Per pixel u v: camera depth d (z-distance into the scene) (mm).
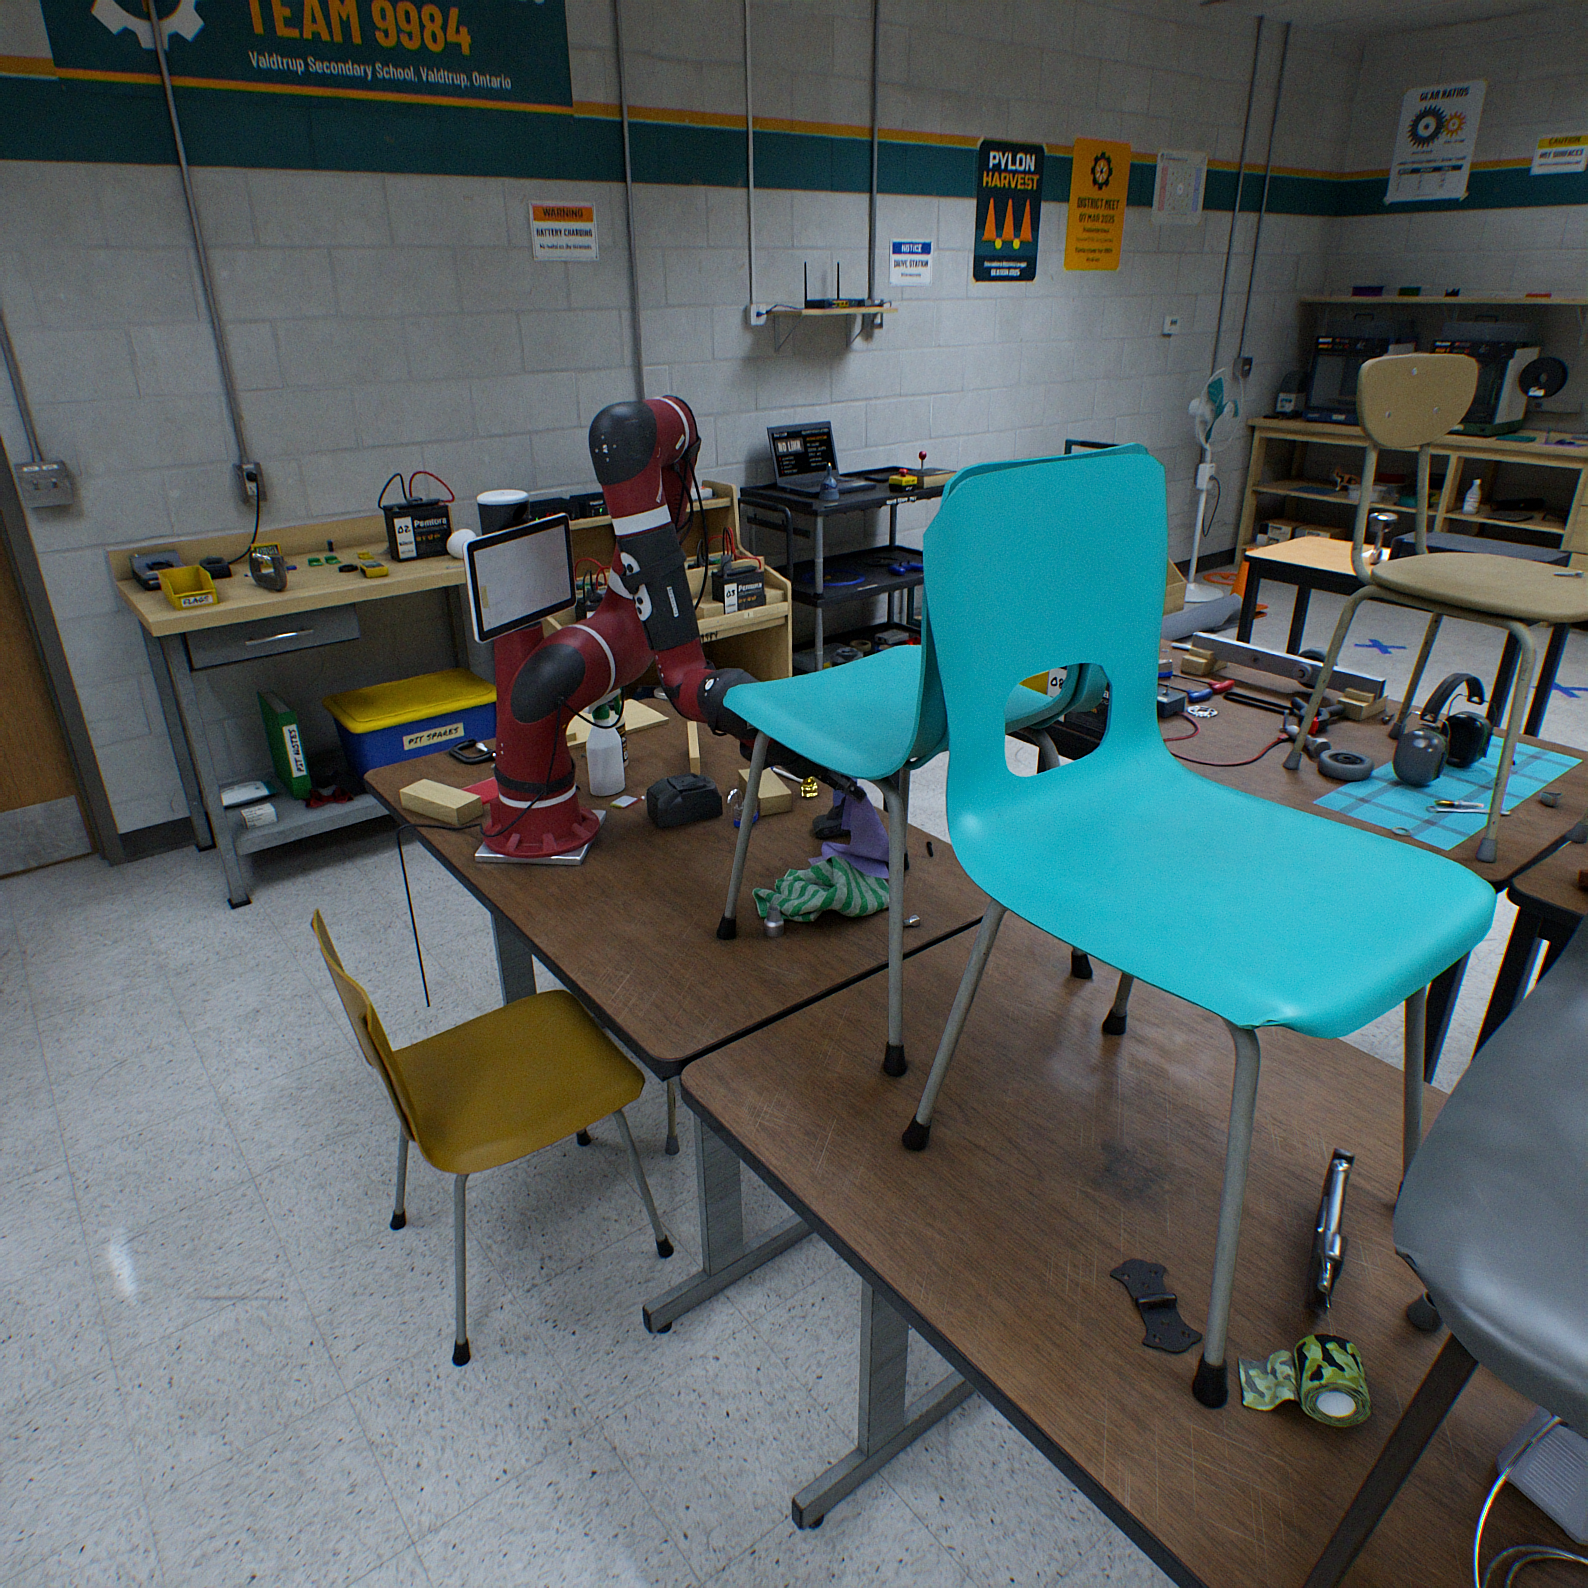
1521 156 5634
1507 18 5521
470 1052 1981
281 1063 2578
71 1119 2409
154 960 2988
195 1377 1826
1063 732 2457
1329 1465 918
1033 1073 1387
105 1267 2037
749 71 3914
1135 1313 1060
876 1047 1440
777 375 4424
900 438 4934
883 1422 1611
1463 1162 683
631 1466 1678
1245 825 1134
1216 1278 948
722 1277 1946
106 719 3345
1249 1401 971
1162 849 1101
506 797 1909
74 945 3063
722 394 4298
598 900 1798
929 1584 1516
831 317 4492
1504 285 5850
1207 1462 923
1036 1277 1101
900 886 1337
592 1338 1887
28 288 2891
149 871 3454
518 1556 1558
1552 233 5619
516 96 3473
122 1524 1604
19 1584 1527
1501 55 5584
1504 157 5694
